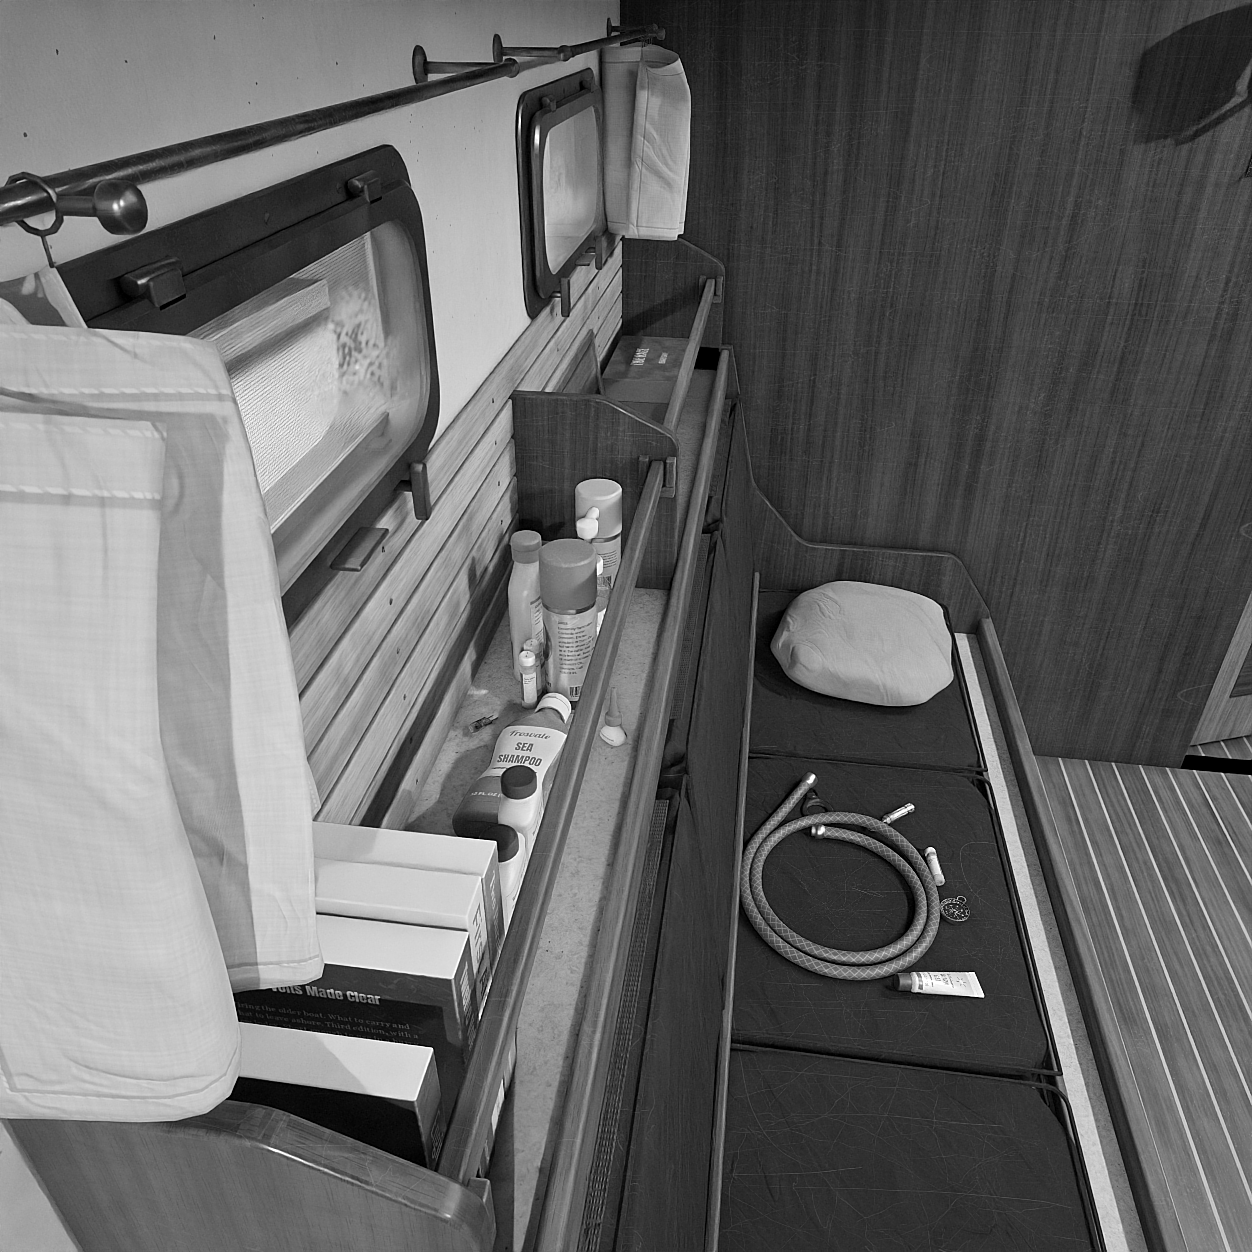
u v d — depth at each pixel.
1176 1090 1.728
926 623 1.980
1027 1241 1.096
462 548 1.028
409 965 0.531
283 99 0.606
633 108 1.613
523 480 1.235
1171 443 2.021
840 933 1.451
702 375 2.015
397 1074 0.480
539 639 1.097
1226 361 1.922
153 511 0.253
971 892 1.520
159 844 0.285
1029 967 1.432
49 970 0.319
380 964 0.532
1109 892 2.107
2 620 0.250
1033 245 1.860
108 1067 0.352
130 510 0.250
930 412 2.056
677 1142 0.863
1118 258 1.851
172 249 0.496
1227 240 1.810
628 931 0.827
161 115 0.488
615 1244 0.653
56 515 0.245
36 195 0.303
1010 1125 1.212
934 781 1.737
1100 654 2.305
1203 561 2.148
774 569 2.273
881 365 2.018
